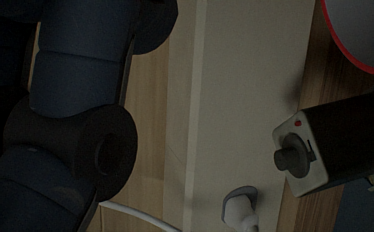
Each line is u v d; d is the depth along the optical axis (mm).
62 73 102
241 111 430
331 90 500
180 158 448
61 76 102
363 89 464
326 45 488
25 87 122
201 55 392
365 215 487
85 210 103
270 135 455
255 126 443
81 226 103
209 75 402
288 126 382
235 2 381
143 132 455
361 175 387
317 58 491
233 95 420
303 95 505
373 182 424
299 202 578
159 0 130
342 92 488
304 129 367
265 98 433
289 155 371
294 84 438
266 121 446
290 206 574
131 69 422
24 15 109
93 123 102
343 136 368
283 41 414
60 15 102
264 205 494
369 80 456
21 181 99
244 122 437
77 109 102
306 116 365
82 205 102
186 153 436
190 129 424
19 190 98
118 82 106
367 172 380
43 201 98
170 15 134
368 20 337
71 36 102
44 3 107
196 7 376
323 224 549
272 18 400
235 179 463
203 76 400
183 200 460
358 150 368
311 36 476
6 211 96
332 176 358
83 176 102
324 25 476
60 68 102
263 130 449
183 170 448
